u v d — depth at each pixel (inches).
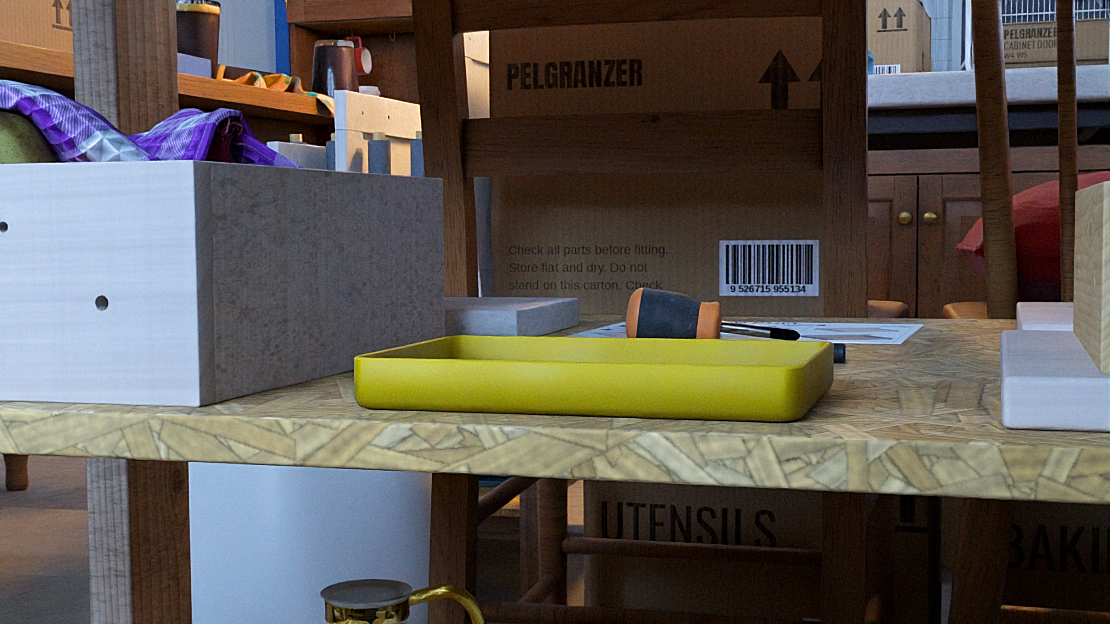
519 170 48.45
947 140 96.12
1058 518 62.83
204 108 90.48
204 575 64.39
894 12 85.37
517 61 52.68
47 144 24.69
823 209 46.42
